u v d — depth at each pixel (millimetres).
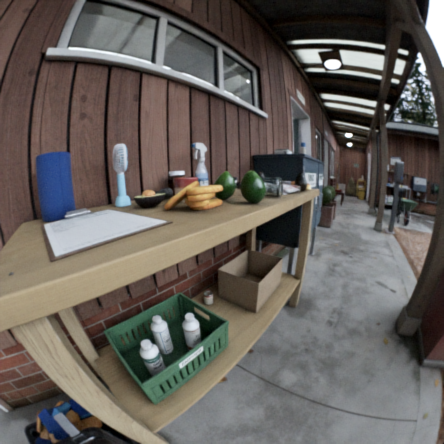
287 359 813
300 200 724
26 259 169
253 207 486
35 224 370
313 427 382
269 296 1020
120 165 571
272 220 1443
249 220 413
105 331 548
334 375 631
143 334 692
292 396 579
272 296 1029
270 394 614
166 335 621
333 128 5652
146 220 361
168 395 442
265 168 1386
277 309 912
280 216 1389
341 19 839
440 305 479
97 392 185
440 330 380
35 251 199
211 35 897
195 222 351
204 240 308
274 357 842
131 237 272
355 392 481
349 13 746
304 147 1557
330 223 3086
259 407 550
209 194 445
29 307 111
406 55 787
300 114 2647
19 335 108
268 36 1433
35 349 122
